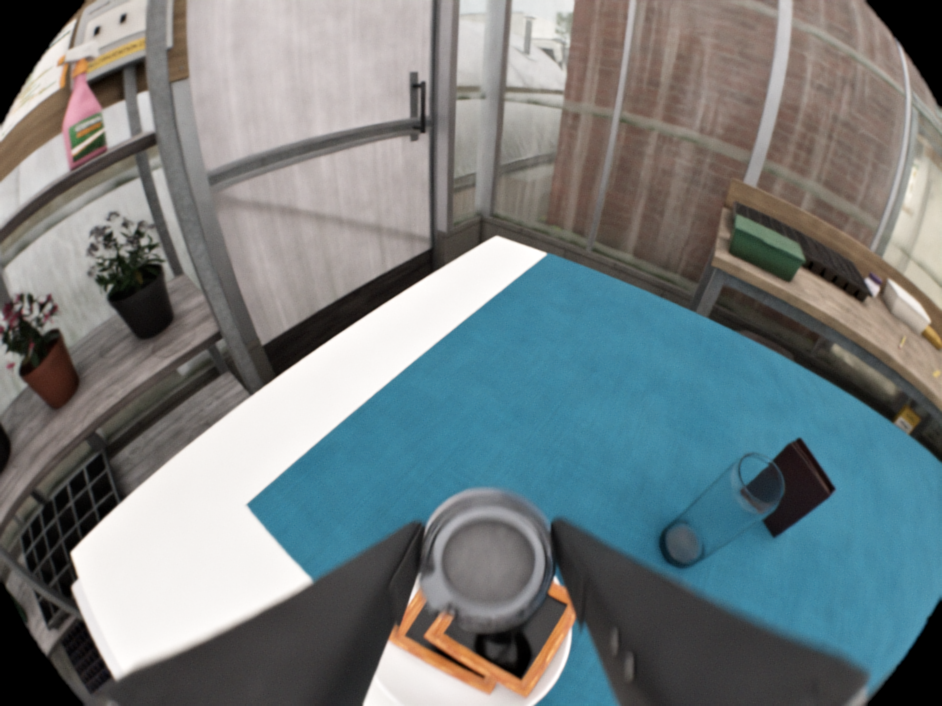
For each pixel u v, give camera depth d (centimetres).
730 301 232.2
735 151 179.6
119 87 40.2
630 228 257.9
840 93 107.6
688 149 199.0
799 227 97.7
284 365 136.5
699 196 212.3
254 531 38.0
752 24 120.2
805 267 81.4
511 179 399.0
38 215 98.3
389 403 54.9
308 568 35.7
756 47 129.2
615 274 163.5
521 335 68.3
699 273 241.7
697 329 73.5
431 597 10.1
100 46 25.8
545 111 476.1
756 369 64.7
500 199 342.1
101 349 53.7
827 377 116.9
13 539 34.6
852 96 101.9
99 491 61.0
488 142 163.2
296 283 125.7
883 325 64.3
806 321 70.8
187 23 48.6
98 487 60.8
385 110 119.3
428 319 70.7
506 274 84.8
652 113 199.4
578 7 178.2
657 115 198.2
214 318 57.5
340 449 48.3
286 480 43.8
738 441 51.2
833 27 78.5
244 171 89.2
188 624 27.2
